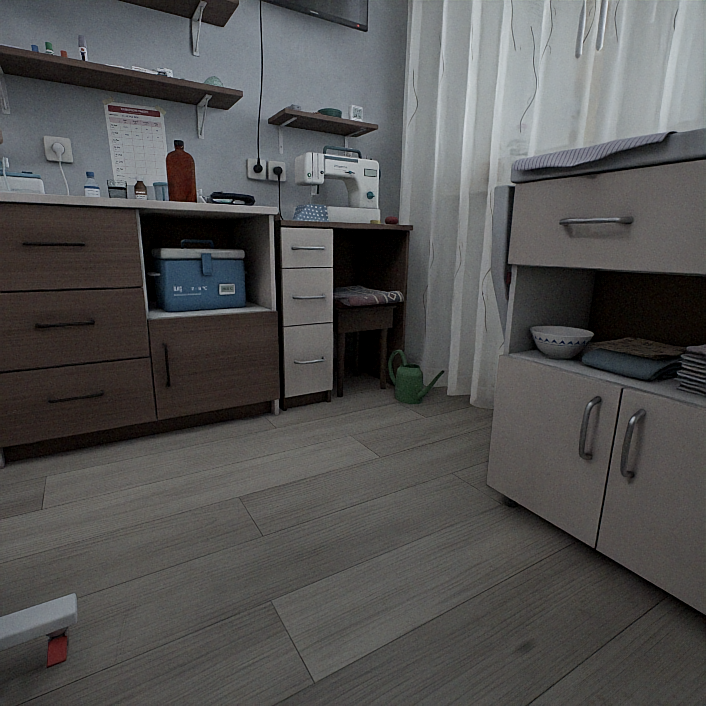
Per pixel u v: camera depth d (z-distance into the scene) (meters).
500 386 1.101
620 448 0.862
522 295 1.071
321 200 2.201
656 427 0.801
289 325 1.736
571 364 0.999
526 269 1.058
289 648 0.755
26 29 1.515
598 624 0.811
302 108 2.056
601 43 1.273
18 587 0.880
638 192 0.783
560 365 0.989
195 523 1.088
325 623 0.806
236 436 1.580
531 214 0.972
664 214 0.753
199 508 1.149
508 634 0.788
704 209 0.704
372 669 0.720
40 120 1.585
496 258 1.074
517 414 1.066
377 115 2.259
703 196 0.703
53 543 1.009
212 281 1.630
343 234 2.271
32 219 1.230
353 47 2.119
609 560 0.977
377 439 1.570
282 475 1.318
